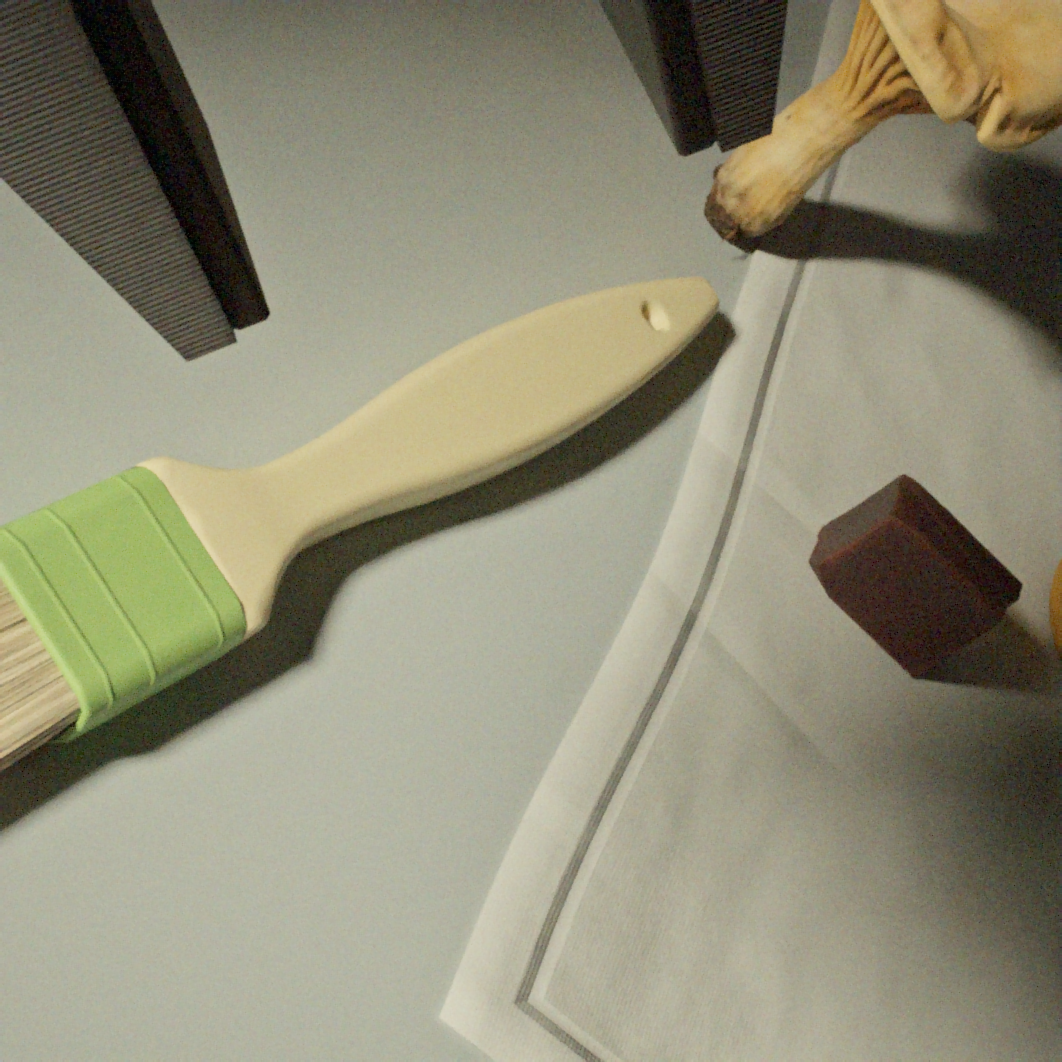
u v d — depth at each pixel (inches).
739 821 15.61
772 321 18.73
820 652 17.05
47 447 13.44
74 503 12.71
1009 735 18.06
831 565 17.22
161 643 12.60
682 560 16.55
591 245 17.73
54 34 3.84
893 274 20.29
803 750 16.39
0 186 14.18
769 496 17.57
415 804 13.91
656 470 16.91
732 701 16.15
